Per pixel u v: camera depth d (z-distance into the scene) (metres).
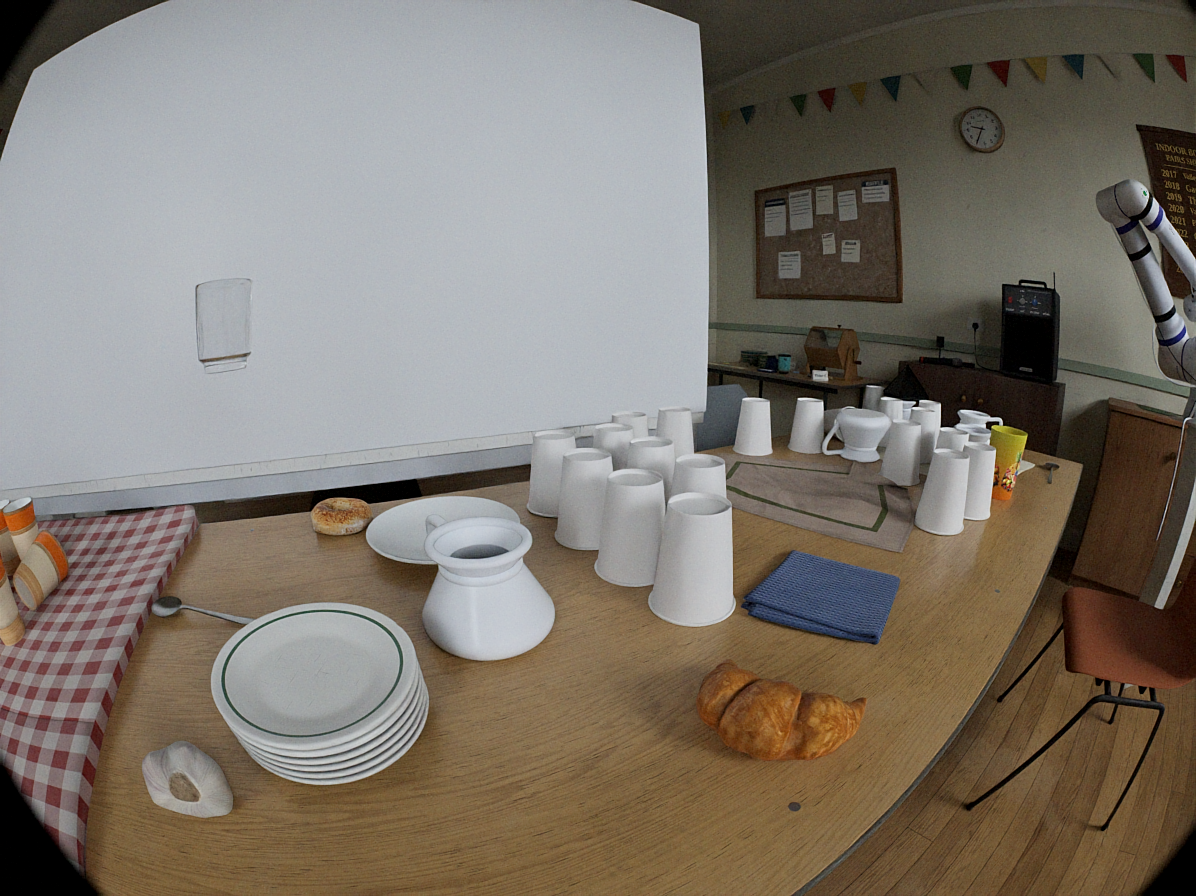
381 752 0.219
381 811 0.189
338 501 0.614
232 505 2.218
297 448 0.715
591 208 0.907
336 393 0.738
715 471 0.551
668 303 1.038
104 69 0.239
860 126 2.417
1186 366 0.635
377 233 0.718
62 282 0.356
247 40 0.453
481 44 0.707
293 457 0.713
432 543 0.379
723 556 0.425
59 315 0.367
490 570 0.360
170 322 0.540
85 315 0.414
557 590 0.489
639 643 0.400
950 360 1.941
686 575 0.422
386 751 0.220
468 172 0.772
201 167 0.501
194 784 0.120
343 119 0.626
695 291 1.067
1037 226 1.594
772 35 2.417
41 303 0.324
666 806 0.221
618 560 0.501
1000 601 0.382
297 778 0.179
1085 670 0.451
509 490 0.787
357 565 0.503
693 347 1.092
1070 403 1.598
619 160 0.912
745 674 0.293
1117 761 0.392
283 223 0.624
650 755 0.267
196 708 0.210
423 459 0.856
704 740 0.279
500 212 0.821
